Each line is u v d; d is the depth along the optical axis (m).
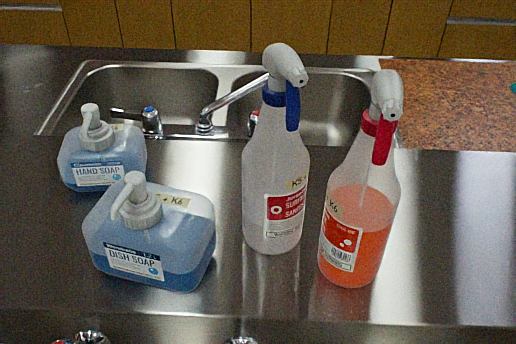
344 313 0.603
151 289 0.625
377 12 2.571
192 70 1.361
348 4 2.548
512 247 0.689
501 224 0.722
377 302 0.616
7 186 0.767
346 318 0.598
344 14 2.585
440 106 1.229
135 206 0.551
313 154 0.841
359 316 0.600
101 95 1.384
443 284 0.639
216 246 0.681
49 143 0.852
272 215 0.611
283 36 2.682
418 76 1.343
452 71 1.367
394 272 0.652
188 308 0.605
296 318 0.597
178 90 1.403
